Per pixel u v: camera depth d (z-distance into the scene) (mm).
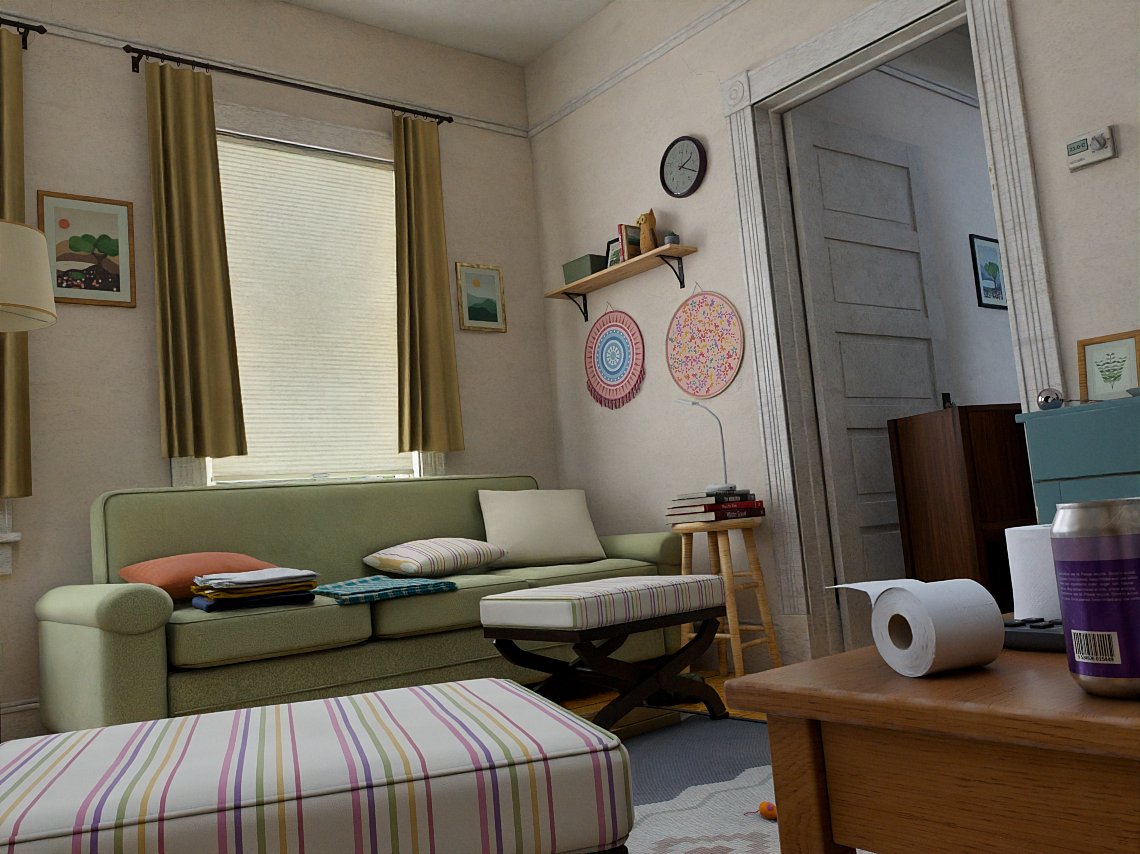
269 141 3808
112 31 3497
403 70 4238
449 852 733
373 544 3531
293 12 3951
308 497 3432
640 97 4007
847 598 3384
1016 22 2761
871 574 3489
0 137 3164
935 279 3976
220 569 2824
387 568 3373
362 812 719
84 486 3232
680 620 2656
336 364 3861
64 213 3303
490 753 772
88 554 3210
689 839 1750
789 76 3376
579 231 4322
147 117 3448
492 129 4478
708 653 3678
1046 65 2694
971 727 623
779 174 3535
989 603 735
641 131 4002
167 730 973
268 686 2598
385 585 2983
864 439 3573
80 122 3386
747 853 1652
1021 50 2750
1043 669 720
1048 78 2690
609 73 4162
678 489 3830
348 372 3889
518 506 3711
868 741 725
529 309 4476
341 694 2718
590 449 4260
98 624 2374
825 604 3361
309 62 3963
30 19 3319
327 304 3873
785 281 3487
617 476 4118
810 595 3330
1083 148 2590
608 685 2960
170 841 681
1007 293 2758
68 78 3382
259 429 3631
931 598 725
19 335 3125
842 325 3581
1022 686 664
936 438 3214
